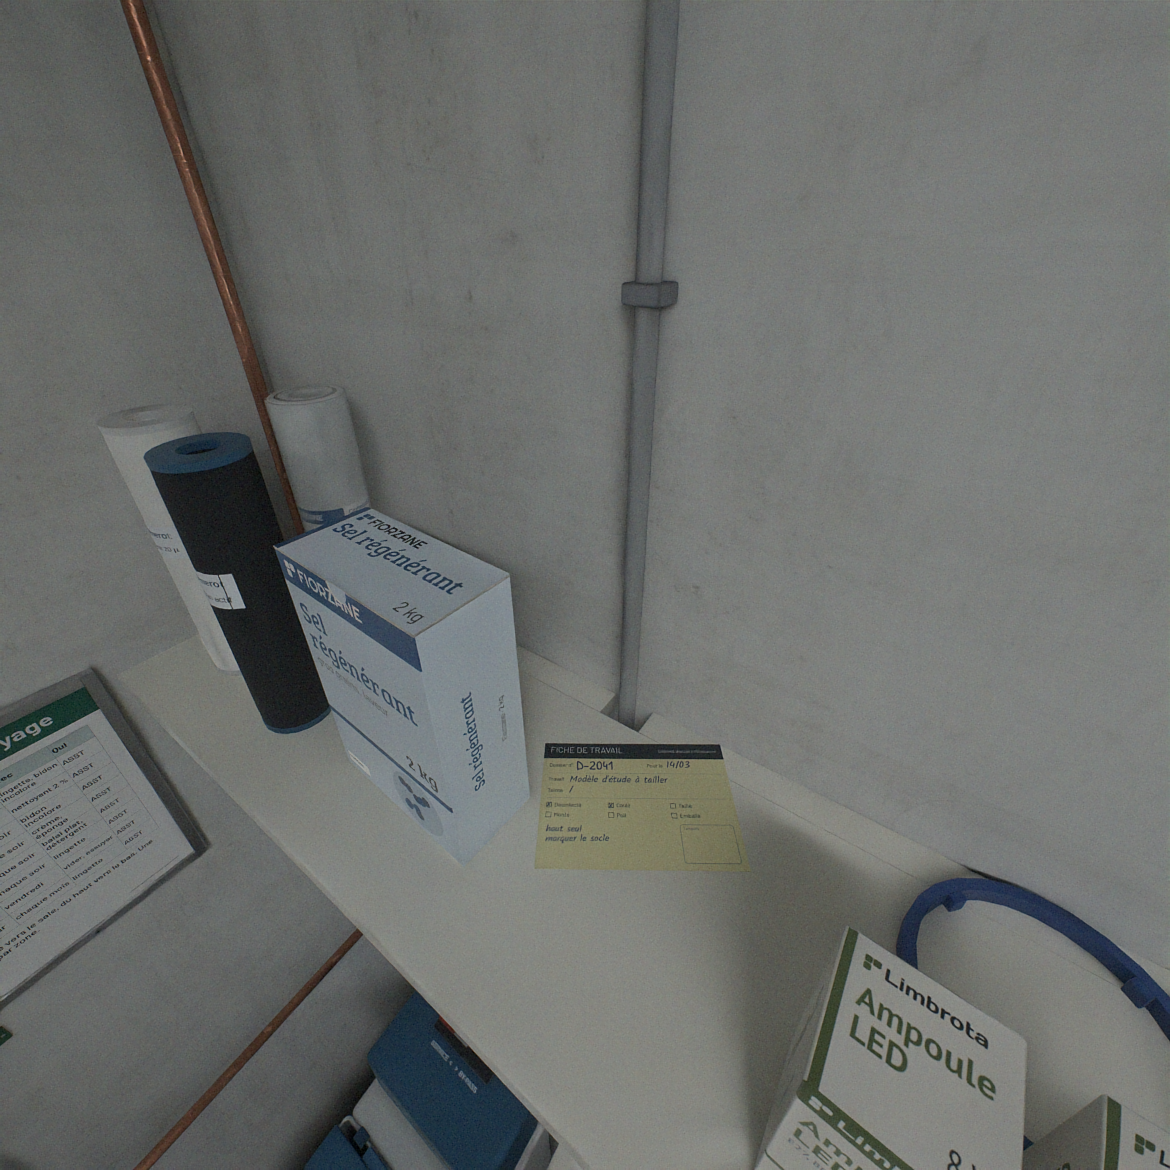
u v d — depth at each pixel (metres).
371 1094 1.061
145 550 0.578
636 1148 0.261
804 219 0.265
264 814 0.408
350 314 0.496
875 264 0.257
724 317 0.307
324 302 0.511
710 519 0.369
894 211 0.245
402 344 0.473
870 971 0.219
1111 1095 0.276
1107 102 0.199
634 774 0.433
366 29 0.361
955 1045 0.200
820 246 0.266
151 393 0.543
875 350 0.271
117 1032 0.717
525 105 0.321
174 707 0.499
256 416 0.630
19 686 0.528
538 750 0.455
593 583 0.463
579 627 0.499
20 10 0.414
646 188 0.281
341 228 0.455
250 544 0.386
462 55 0.330
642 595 0.419
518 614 0.546
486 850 0.382
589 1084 0.279
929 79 0.222
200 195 0.500
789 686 0.391
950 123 0.223
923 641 0.320
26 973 0.601
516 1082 0.280
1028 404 0.246
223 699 0.507
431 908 0.350
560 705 0.497
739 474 0.343
